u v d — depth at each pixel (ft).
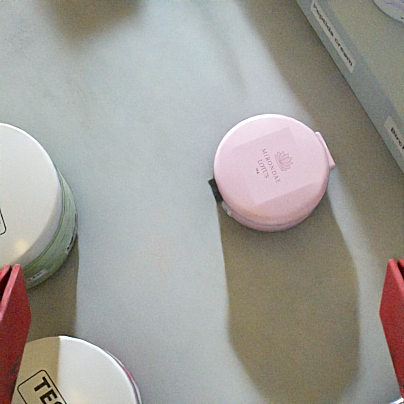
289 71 1.620
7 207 1.297
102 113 1.597
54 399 1.277
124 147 1.574
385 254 1.501
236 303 1.477
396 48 1.471
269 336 1.457
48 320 1.471
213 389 1.429
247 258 1.503
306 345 1.451
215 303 1.477
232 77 1.618
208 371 1.439
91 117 1.595
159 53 1.636
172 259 1.504
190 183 1.549
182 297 1.481
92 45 1.644
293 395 1.424
